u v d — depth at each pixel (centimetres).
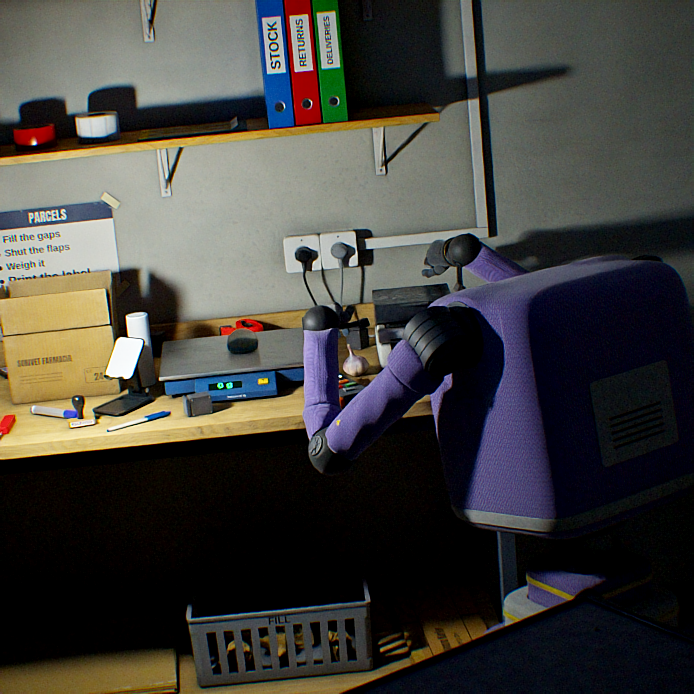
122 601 402.8
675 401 295.0
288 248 378.4
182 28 368.2
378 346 350.8
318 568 383.7
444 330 286.1
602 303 286.2
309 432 307.4
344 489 399.3
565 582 302.3
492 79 376.2
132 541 398.9
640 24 375.2
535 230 386.0
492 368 288.6
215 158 376.4
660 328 293.0
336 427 300.0
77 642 381.3
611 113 380.1
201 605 384.2
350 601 386.1
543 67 376.2
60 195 376.0
